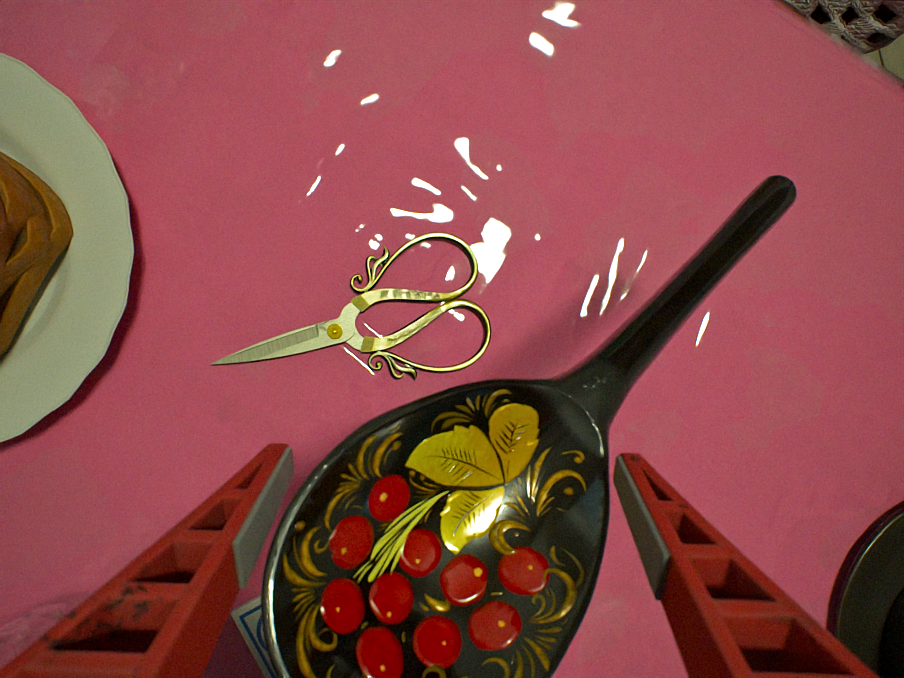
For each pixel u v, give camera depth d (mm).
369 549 119
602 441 130
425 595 121
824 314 305
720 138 294
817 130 294
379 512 121
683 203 298
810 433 305
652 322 146
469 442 129
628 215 296
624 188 296
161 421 279
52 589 275
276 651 98
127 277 258
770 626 80
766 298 303
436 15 286
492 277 291
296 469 284
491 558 126
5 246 230
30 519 274
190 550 93
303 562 108
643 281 298
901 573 303
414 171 288
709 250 163
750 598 88
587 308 295
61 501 275
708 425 301
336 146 285
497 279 292
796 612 80
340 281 285
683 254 299
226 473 281
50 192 254
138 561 87
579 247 295
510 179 292
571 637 115
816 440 306
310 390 284
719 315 301
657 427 299
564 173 294
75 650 77
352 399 286
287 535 105
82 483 276
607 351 140
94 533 276
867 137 294
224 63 280
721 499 301
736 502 302
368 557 119
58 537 275
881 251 302
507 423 131
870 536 301
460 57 288
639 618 298
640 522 104
